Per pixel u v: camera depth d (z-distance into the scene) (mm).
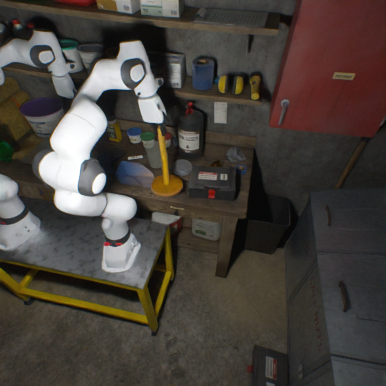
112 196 1113
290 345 1630
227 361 1674
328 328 1102
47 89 1832
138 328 1793
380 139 1590
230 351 1710
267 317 1853
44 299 1741
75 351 1708
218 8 1292
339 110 1274
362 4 998
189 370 1640
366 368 992
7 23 1577
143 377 1617
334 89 1214
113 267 1292
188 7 1307
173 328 1794
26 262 1327
